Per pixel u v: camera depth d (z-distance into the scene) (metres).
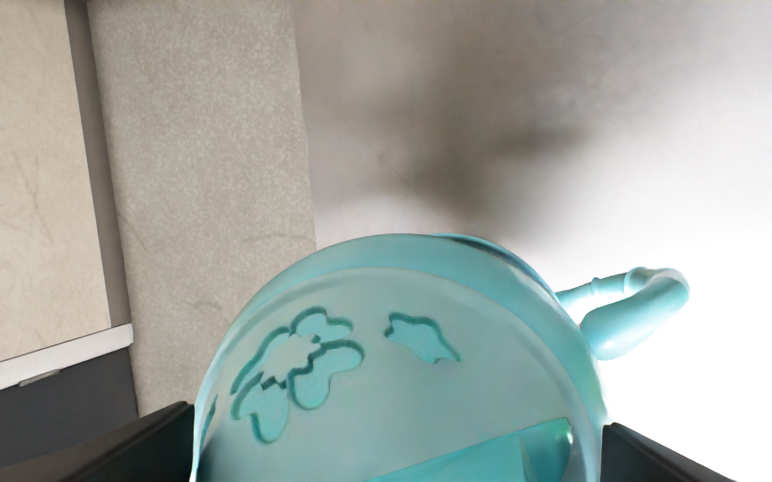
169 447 0.099
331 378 0.097
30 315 1.395
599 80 0.265
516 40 0.277
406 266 0.119
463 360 0.102
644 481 0.093
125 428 0.093
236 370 0.114
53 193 1.451
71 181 1.491
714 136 0.250
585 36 0.265
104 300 1.561
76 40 1.512
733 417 0.262
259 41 1.346
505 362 0.106
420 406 0.094
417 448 0.091
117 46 1.516
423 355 0.102
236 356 0.118
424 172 0.304
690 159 0.255
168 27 1.443
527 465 0.091
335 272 0.119
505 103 0.283
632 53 0.258
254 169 1.399
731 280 0.255
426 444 0.092
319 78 0.321
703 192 0.255
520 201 0.286
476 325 0.110
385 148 0.311
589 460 0.111
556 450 0.100
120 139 1.555
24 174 1.392
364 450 0.091
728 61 0.244
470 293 0.113
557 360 0.112
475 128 0.290
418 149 0.304
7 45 1.367
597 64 0.264
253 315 0.122
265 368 0.105
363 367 0.098
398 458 0.091
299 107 1.328
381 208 0.316
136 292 1.607
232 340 0.123
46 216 1.434
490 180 0.291
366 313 0.109
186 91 1.448
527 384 0.106
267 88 1.354
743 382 0.258
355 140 0.317
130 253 1.596
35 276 1.408
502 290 0.118
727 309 0.257
